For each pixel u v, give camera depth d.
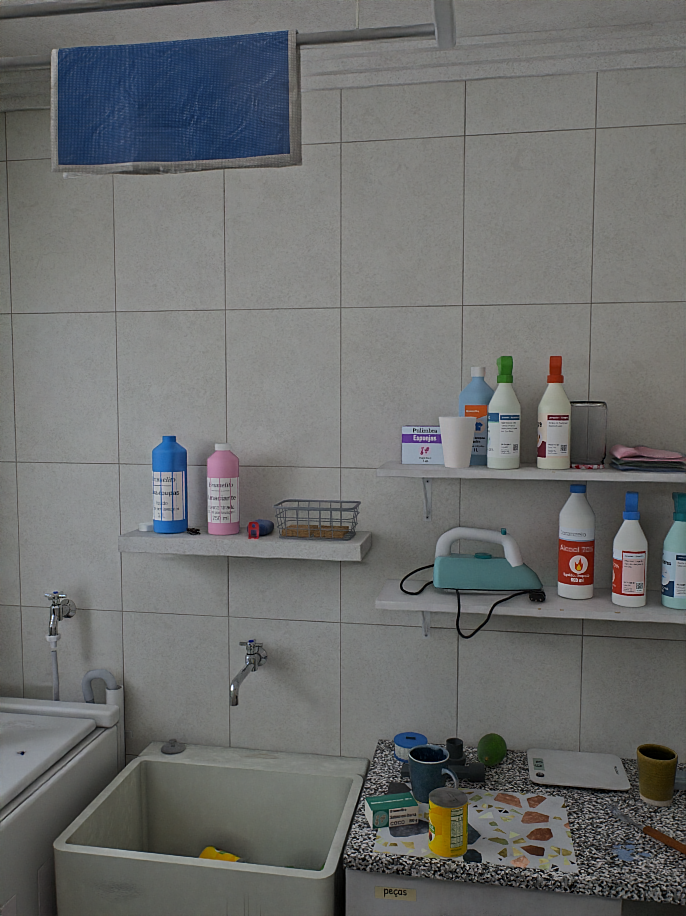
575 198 1.825
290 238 1.948
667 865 1.468
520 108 1.830
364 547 1.853
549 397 1.713
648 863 1.474
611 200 1.811
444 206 1.877
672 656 1.867
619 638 1.885
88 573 2.114
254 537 1.871
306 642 2.023
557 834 1.568
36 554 2.137
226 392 2.008
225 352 2.000
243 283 1.978
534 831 1.579
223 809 1.970
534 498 1.894
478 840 1.547
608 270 1.824
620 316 1.828
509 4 1.633
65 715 2.011
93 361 2.064
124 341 2.045
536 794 1.726
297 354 1.968
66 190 2.040
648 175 1.793
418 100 1.869
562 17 1.689
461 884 1.485
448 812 1.479
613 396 1.844
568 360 1.856
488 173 1.854
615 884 1.415
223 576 2.048
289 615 2.025
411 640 1.974
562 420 1.703
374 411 1.945
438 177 1.875
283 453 1.994
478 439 1.815
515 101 1.831
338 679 2.016
